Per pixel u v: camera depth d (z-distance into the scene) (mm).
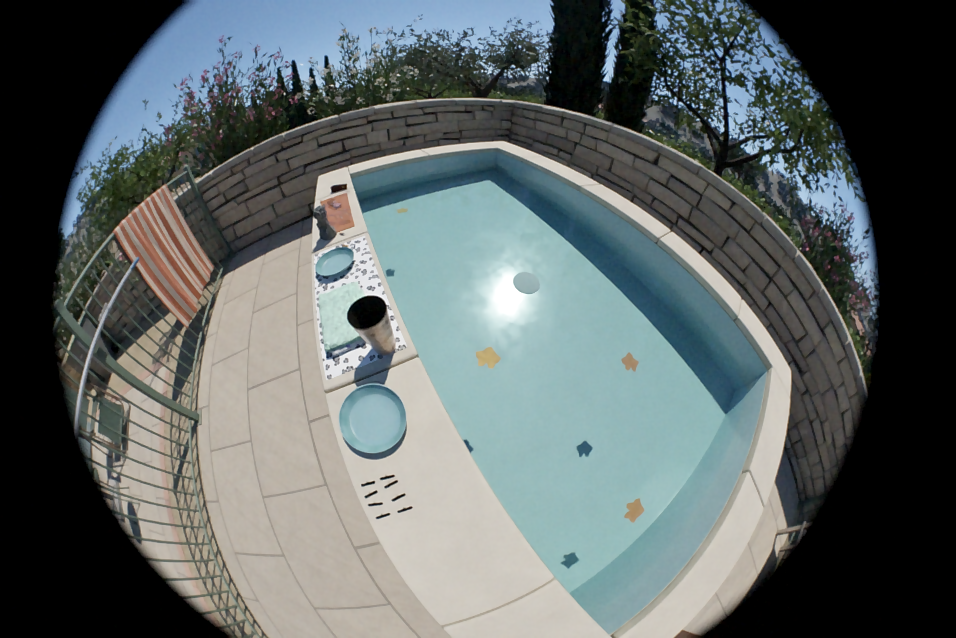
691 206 1058
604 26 1738
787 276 465
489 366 588
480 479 347
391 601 323
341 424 384
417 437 399
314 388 930
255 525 409
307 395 902
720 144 1766
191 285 928
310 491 614
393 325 567
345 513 582
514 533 272
